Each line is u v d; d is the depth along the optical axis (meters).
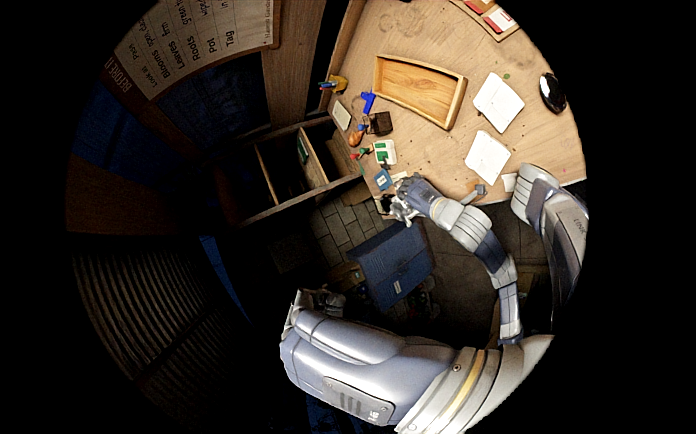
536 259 0.350
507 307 0.159
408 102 0.376
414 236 1.606
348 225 1.969
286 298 1.526
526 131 0.106
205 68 0.303
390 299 1.445
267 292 1.645
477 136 0.232
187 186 0.758
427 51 0.225
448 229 0.237
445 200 0.259
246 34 0.264
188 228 0.856
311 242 1.847
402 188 0.392
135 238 0.368
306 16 0.278
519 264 0.525
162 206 0.623
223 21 0.169
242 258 1.649
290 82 0.610
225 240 1.591
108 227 0.178
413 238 1.603
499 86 0.112
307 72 0.586
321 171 0.916
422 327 1.606
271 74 0.512
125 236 0.281
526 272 0.404
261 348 1.324
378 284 1.445
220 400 0.303
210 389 0.335
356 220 2.000
